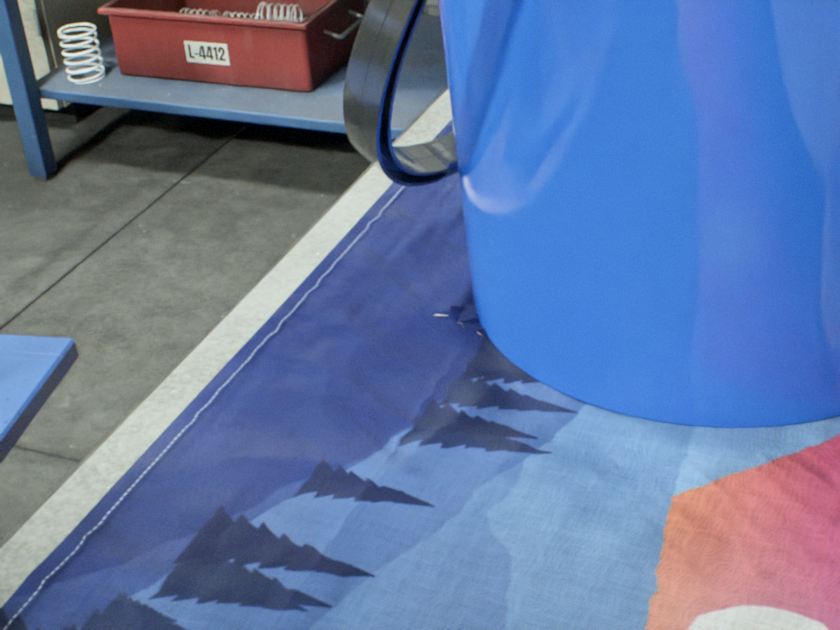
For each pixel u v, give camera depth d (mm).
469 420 528
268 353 579
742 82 428
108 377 2201
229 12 2955
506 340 556
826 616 426
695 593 438
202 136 3019
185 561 468
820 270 470
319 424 532
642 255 477
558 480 493
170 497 499
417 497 490
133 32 2755
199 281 2454
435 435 520
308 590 452
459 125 530
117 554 474
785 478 485
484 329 578
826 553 450
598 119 454
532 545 464
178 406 553
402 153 573
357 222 678
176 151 2958
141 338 2298
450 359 566
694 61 427
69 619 447
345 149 2908
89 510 499
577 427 519
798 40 418
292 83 2673
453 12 495
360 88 468
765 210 454
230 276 2463
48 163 2855
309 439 524
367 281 626
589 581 446
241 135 3010
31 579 464
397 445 517
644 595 439
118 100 2726
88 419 2103
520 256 517
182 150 2961
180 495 500
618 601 438
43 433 2078
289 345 583
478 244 551
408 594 448
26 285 2484
